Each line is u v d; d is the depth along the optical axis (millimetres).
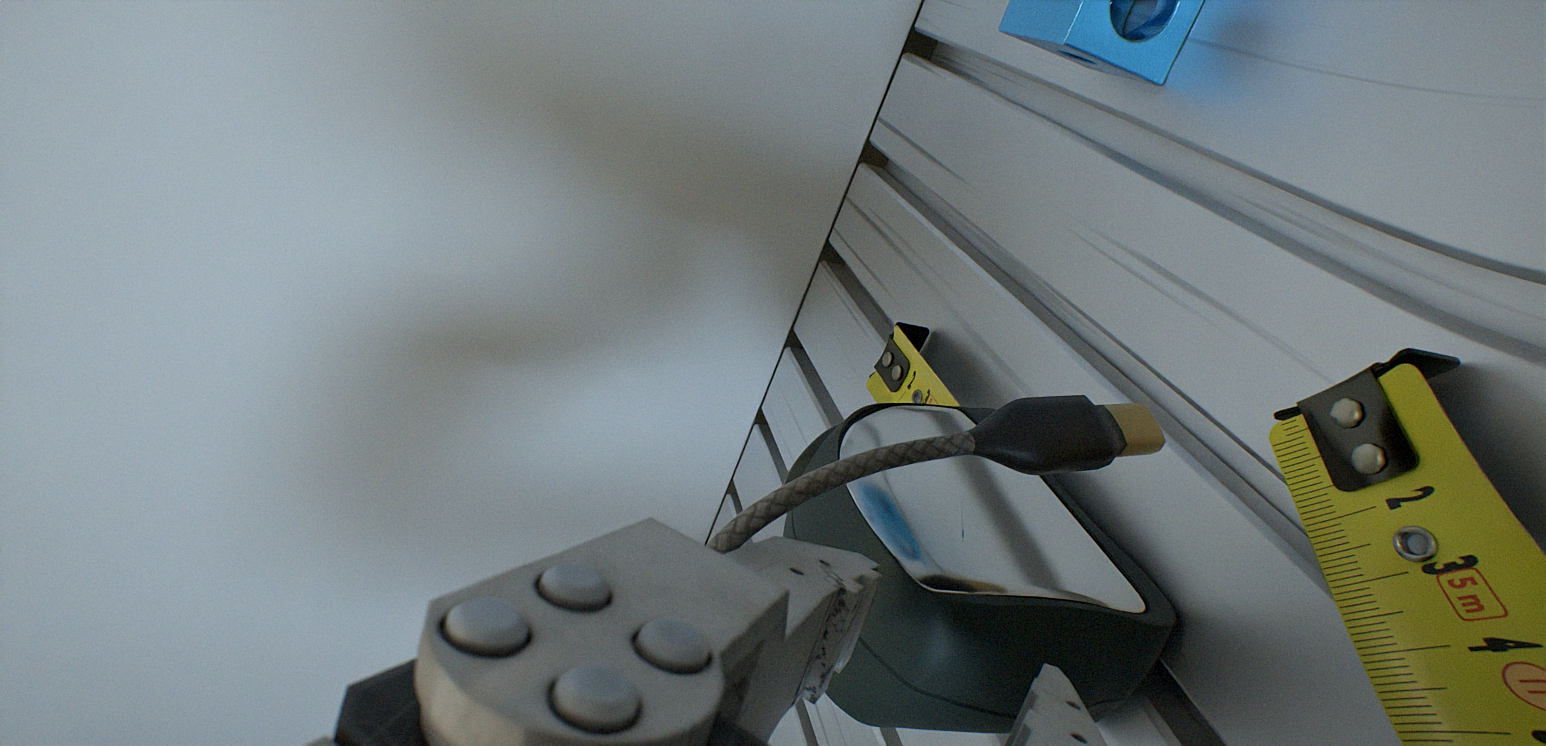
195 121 274
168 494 348
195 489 350
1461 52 133
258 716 431
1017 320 224
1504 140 125
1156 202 185
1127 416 147
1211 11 178
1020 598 146
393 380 343
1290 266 151
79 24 255
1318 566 141
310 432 348
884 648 146
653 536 81
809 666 115
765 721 98
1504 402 119
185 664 401
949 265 260
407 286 323
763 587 77
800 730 303
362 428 352
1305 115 153
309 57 272
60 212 281
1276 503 159
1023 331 221
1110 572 164
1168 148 199
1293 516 155
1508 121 126
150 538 358
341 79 278
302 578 388
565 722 51
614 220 327
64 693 394
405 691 59
